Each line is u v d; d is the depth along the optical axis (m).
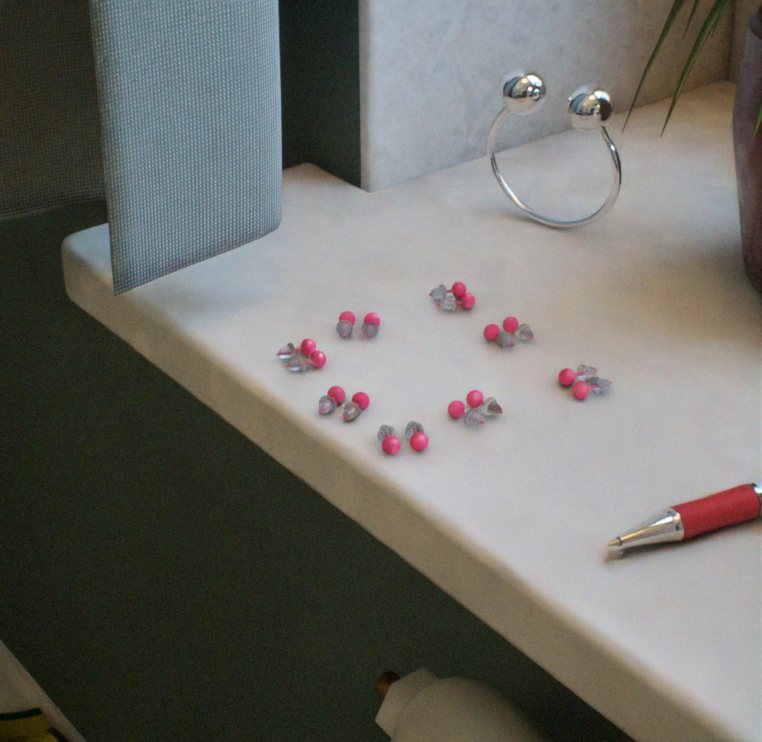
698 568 0.456
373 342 0.576
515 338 0.578
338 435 0.521
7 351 1.173
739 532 0.472
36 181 0.591
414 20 0.677
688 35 0.796
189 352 0.585
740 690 0.411
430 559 0.490
